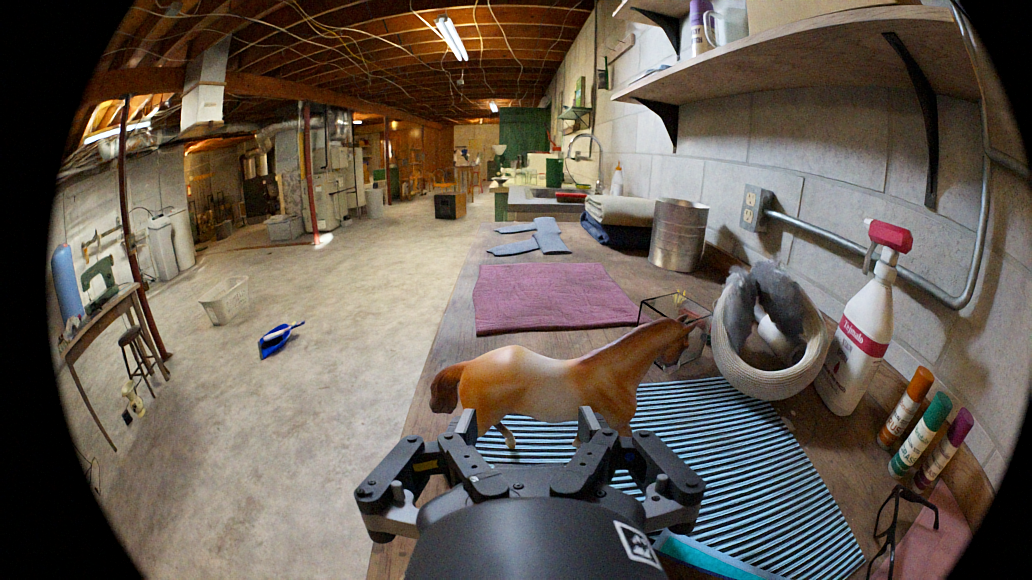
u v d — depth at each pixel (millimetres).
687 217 714
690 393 354
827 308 428
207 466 652
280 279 2687
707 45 549
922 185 192
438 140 11740
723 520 190
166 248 2311
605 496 97
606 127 1809
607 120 1781
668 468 109
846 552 103
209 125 1241
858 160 320
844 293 386
